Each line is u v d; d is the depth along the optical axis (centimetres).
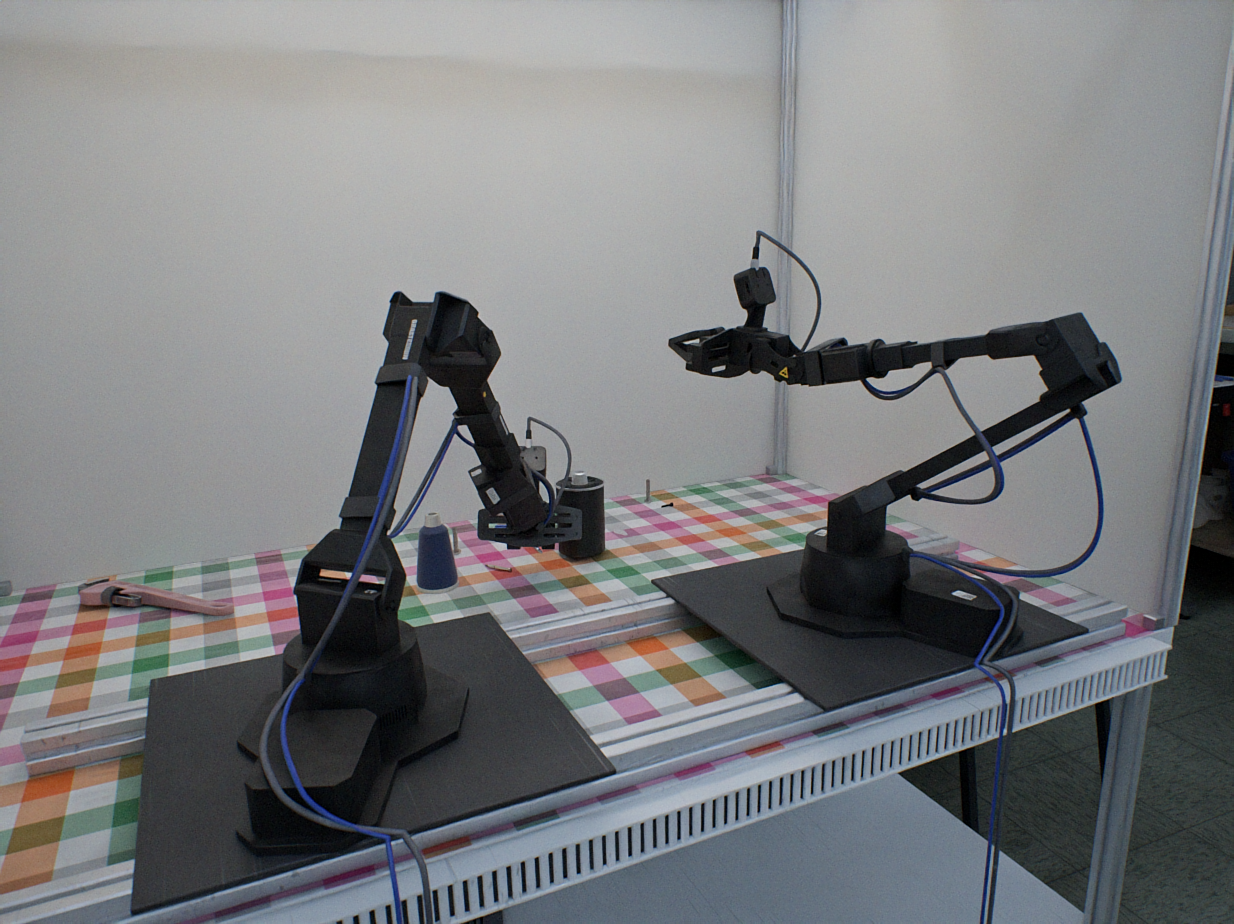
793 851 146.2
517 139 150.9
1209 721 223.0
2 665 109.8
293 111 135.4
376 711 80.9
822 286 169.9
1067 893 166.7
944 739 94.8
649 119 160.3
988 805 192.7
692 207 167.8
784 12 166.4
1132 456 116.5
